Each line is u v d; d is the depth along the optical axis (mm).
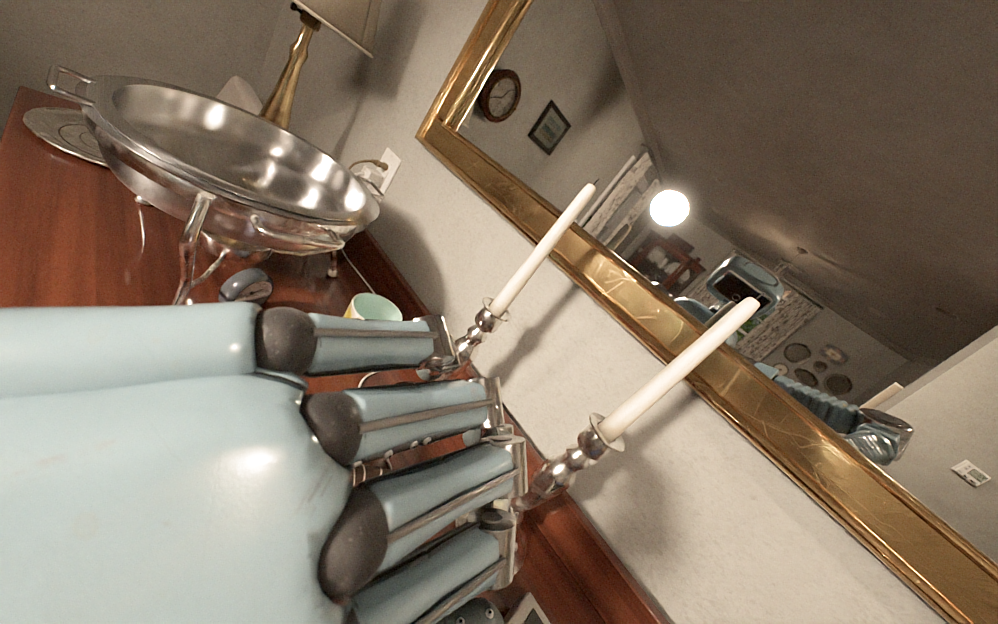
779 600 327
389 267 653
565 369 476
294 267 579
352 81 841
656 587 394
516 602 334
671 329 374
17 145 419
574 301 472
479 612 91
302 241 329
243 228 334
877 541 266
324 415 62
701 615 366
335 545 56
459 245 602
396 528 66
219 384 57
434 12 669
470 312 582
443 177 633
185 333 57
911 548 259
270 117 663
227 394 56
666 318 377
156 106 386
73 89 970
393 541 64
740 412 332
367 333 82
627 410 310
